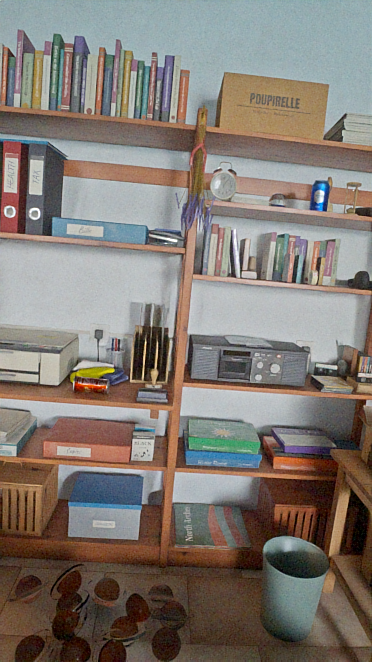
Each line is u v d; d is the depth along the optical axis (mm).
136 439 1747
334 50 1821
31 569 1715
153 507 2064
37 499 1744
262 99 1548
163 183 1861
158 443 1948
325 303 1993
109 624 1488
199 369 1704
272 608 1482
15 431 1772
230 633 1497
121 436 1812
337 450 1693
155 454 1834
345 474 1648
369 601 1461
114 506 1774
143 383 1755
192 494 2110
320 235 1943
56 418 2015
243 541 1839
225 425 1918
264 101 1549
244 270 1650
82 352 1973
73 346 1795
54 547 1769
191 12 1770
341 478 1652
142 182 1856
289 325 2001
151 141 1731
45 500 1797
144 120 1518
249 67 1816
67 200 1865
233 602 1643
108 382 1587
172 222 1902
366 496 1384
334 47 1819
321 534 1831
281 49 1811
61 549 1772
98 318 1952
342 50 1823
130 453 1750
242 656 1407
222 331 1990
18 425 1797
